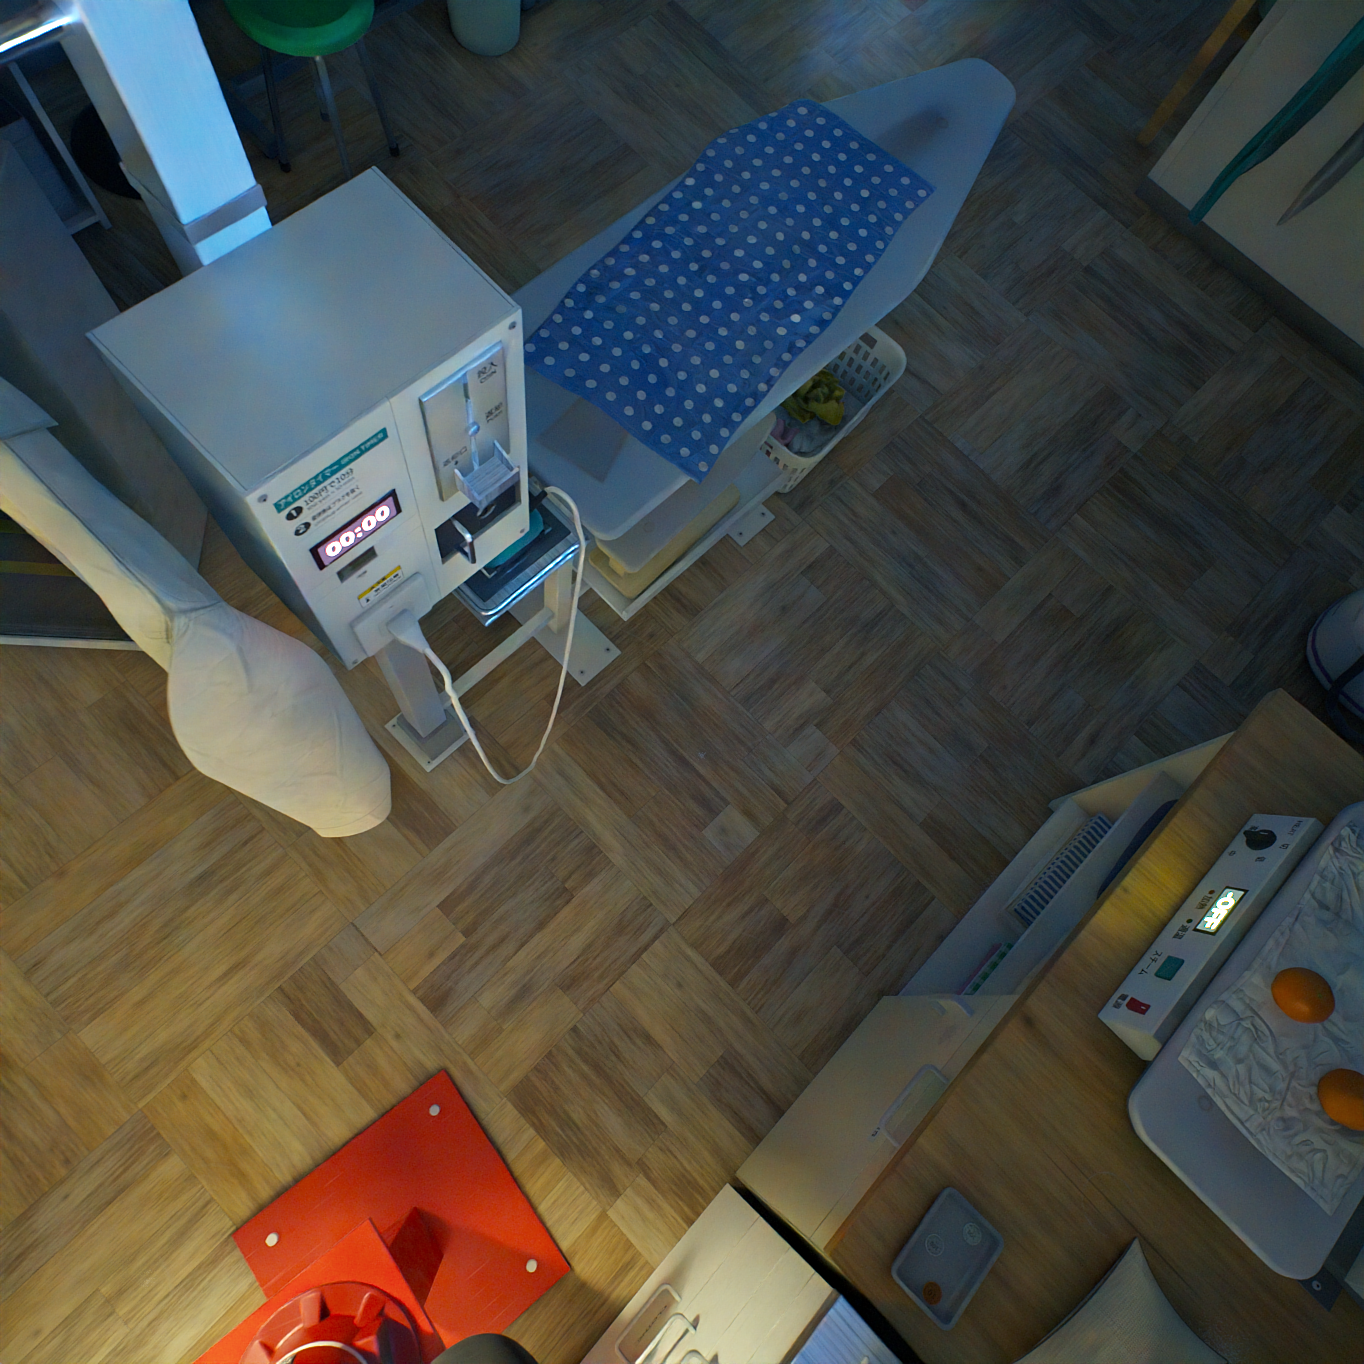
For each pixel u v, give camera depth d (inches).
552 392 55.52
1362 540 101.01
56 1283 67.59
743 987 79.09
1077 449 100.17
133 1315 67.54
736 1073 76.99
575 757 83.19
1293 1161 46.22
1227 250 108.74
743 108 108.41
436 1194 71.34
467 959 76.98
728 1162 74.95
